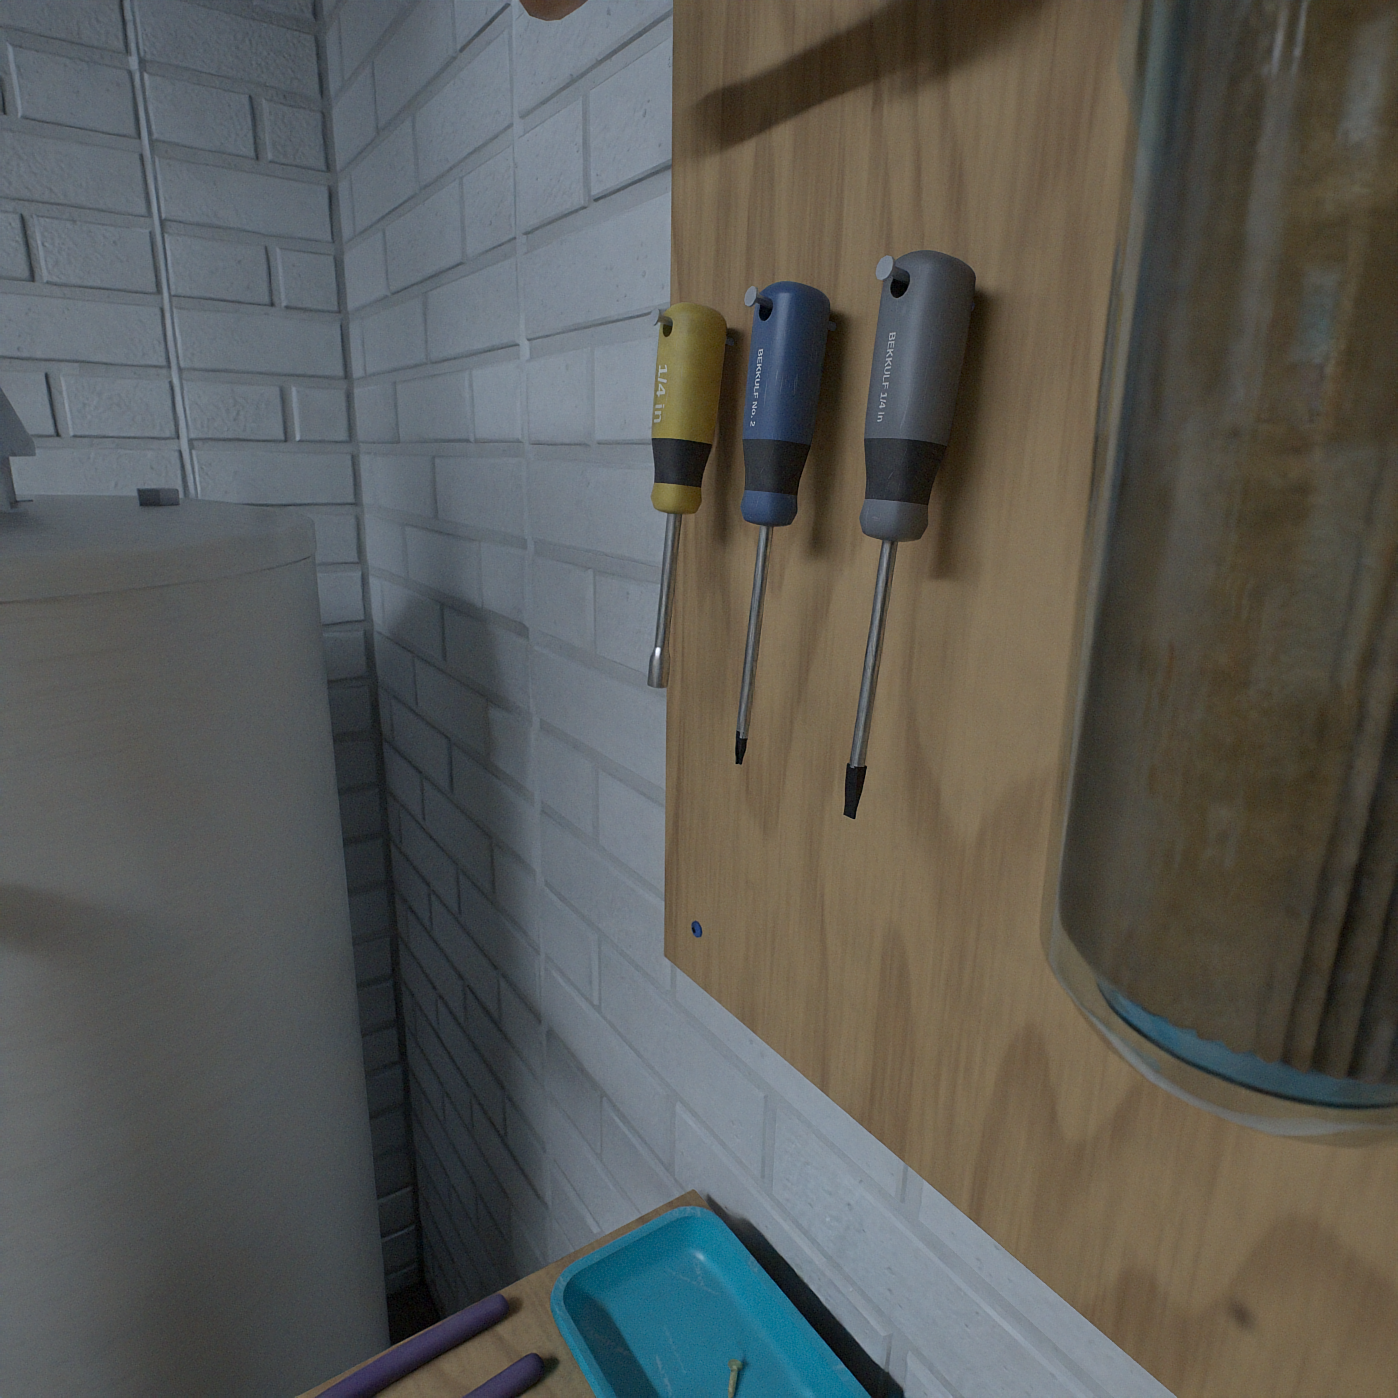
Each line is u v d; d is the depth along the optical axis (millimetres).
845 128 369
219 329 1021
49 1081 513
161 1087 562
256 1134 632
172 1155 576
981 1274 422
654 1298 538
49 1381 549
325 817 700
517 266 685
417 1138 1385
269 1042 634
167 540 520
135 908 531
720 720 504
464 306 780
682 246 473
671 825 566
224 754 570
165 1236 582
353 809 1239
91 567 480
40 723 475
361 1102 797
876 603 338
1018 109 305
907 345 308
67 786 491
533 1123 925
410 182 847
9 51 872
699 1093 624
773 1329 511
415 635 1033
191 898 560
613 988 718
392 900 1308
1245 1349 298
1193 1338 313
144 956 540
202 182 981
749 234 428
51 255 924
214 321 1017
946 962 386
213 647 553
